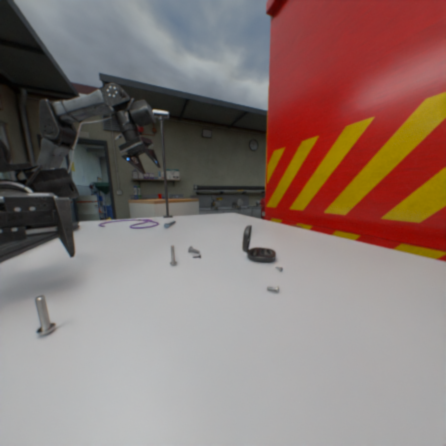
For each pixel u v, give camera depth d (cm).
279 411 12.8
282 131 119.3
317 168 97.0
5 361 16.9
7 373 15.7
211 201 487.9
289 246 52.1
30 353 17.7
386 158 68.8
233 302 25.6
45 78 273.2
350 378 15.0
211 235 66.7
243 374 15.4
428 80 57.3
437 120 56.2
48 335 19.9
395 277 32.7
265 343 18.6
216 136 473.0
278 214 129.7
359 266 37.6
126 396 13.9
